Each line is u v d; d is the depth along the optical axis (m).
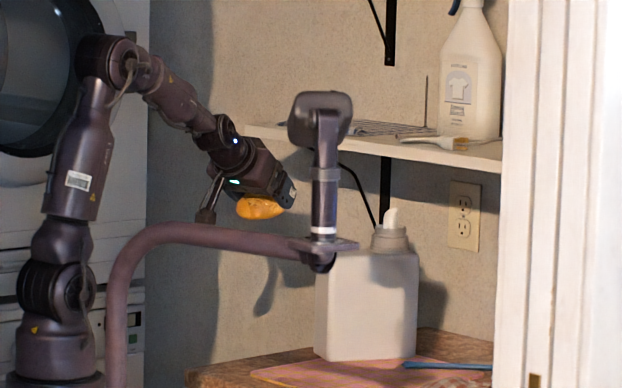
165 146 3.539
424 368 2.702
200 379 2.648
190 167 3.484
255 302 3.367
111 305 2.067
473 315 2.952
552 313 2.102
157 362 3.611
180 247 3.526
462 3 2.808
